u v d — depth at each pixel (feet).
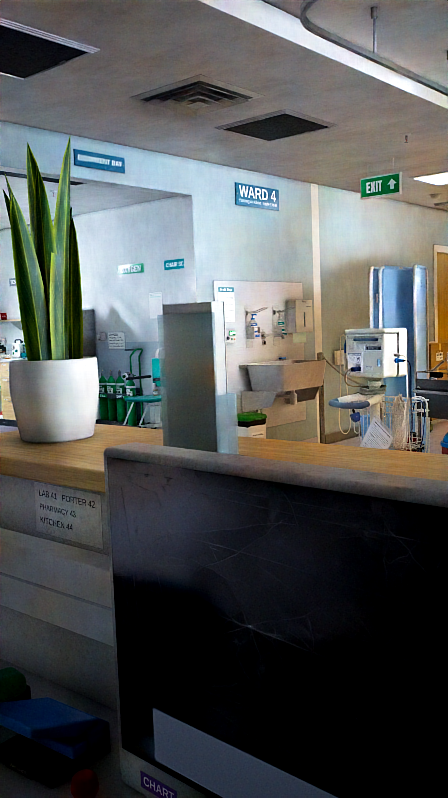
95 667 3.517
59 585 3.385
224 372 3.352
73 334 4.272
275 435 23.257
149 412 30.115
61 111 15.182
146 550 2.208
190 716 2.144
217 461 2.005
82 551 3.440
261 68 13.058
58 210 4.062
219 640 2.031
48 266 4.096
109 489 2.302
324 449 3.575
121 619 2.323
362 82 14.047
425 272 19.006
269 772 1.945
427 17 12.111
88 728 3.047
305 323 23.534
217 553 2.004
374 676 1.695
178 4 10.320
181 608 2.125
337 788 1.800
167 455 2.134
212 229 20.755
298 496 1.796
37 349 4.142
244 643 1.967
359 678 1.724
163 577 2.166
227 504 1.961
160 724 2.235
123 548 2.282
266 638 1.912
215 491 1.987
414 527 1.588
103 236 30.853
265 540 1.882
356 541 1.693
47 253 4.077
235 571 1.964
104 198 27.943
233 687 2.012
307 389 22.997
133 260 29.854
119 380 30.315
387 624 1.658
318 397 24.973
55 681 3.737
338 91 14.547
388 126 17.368
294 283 23.667
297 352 23.917
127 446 2.313
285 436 23.653
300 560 1.810
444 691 1.577
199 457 2.075
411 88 14.835
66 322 4.211
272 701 1.918
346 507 1.703
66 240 4.130
